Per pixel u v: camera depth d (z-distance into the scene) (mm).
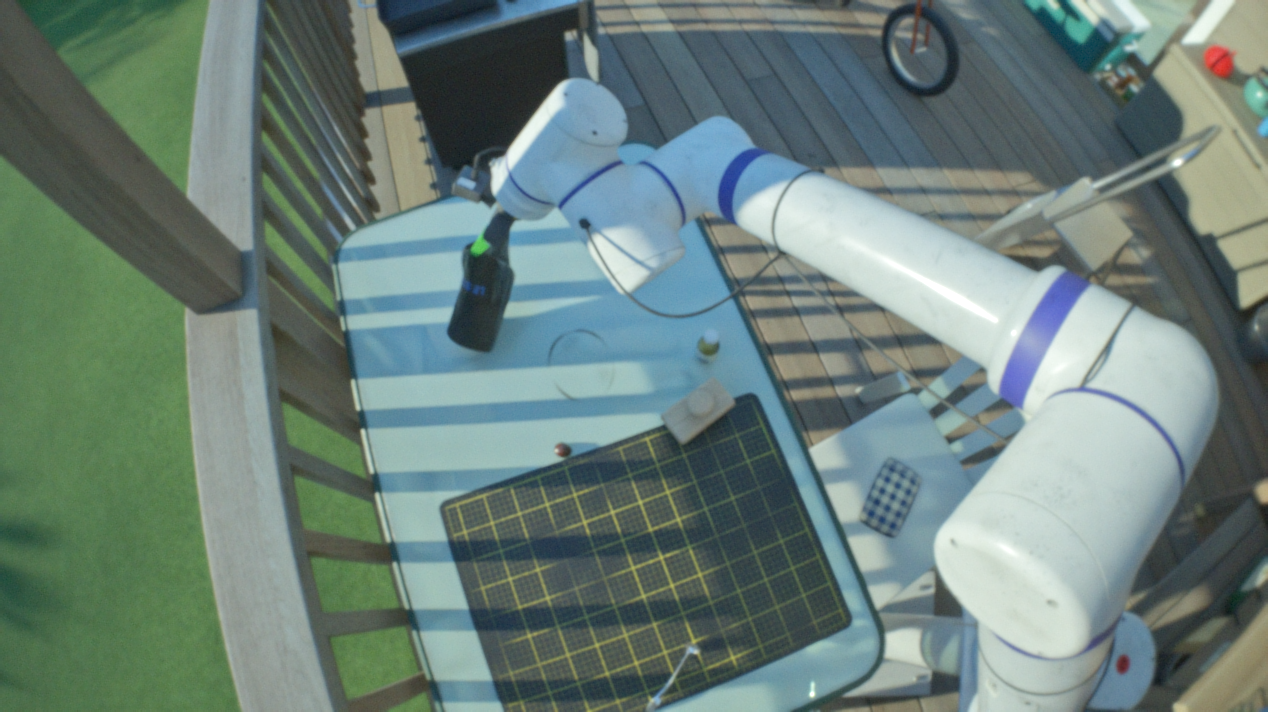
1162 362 349
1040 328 420
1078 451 337
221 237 769
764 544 987
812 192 606
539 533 992
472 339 1042
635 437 1054
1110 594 296
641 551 983
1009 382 452
